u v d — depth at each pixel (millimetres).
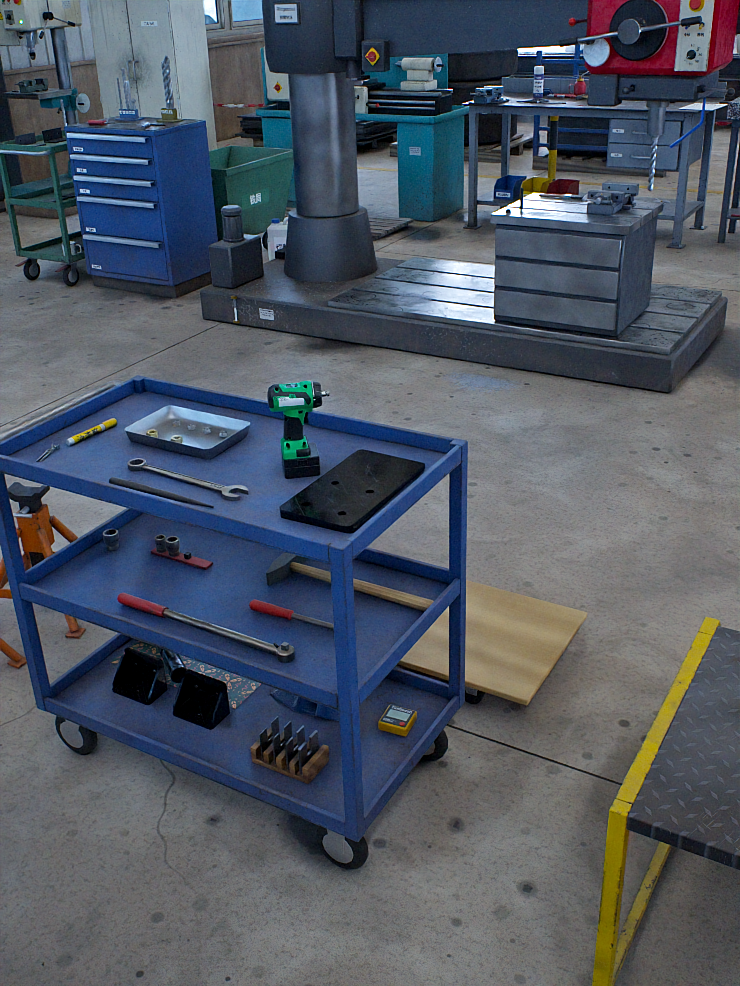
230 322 5608
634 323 4771
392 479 2027
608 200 4548
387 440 2225
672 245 6757
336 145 5452
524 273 4672
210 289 5626
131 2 7741
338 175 5524
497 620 2857
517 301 4747
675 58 4015
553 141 7699
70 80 8296
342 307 5231
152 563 2431
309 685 1945
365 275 5753
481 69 9591
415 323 5016
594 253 4469
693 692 1915
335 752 2299
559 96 7099
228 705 2420
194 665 2602
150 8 7679
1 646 2863
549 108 6754
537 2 4593
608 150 6732
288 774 2231
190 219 6045
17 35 8041
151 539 2534
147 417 2322
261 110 7941
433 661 2700
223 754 2305
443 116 7366
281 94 7920
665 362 4460
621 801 1675
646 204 4718
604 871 1722
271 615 2214
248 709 2442
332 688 1988
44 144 6276
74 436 2269
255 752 2259
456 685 2397
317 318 5301
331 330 5288
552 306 4669
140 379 2519
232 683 2531
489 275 5577
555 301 4652
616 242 4400
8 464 2135
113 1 7819
